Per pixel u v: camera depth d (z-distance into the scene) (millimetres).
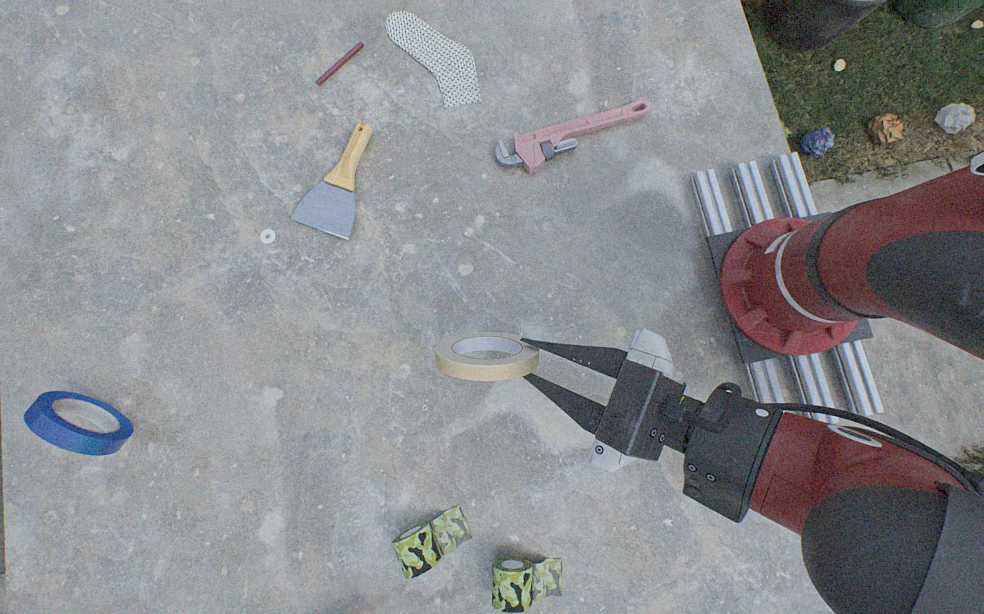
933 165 1745
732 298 693
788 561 676
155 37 815
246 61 808
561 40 816
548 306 738
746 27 821
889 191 1727
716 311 737
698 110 794
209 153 780
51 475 694
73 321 732
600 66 808
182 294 740
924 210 429
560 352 488
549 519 685
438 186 771
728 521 685
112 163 776
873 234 454
